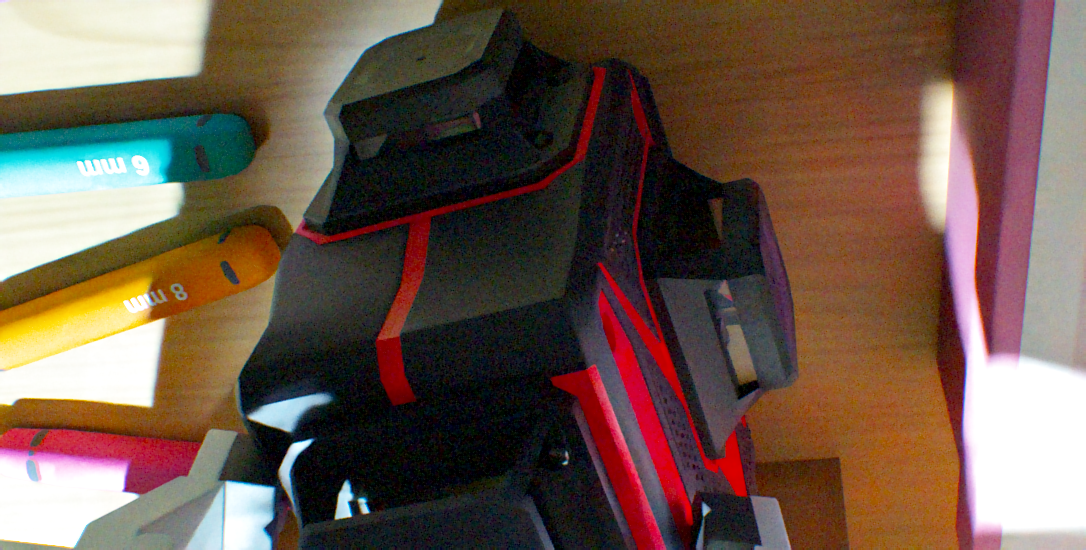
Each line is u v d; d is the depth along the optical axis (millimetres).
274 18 321
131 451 386
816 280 341
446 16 316
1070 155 225
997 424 256
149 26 326
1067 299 240
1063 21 213
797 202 330
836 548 338
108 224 359
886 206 328
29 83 339
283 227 352
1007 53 224
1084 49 215
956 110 305
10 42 333
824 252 337
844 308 345
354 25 320
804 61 311
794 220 333
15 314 365
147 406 391
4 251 367
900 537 382
